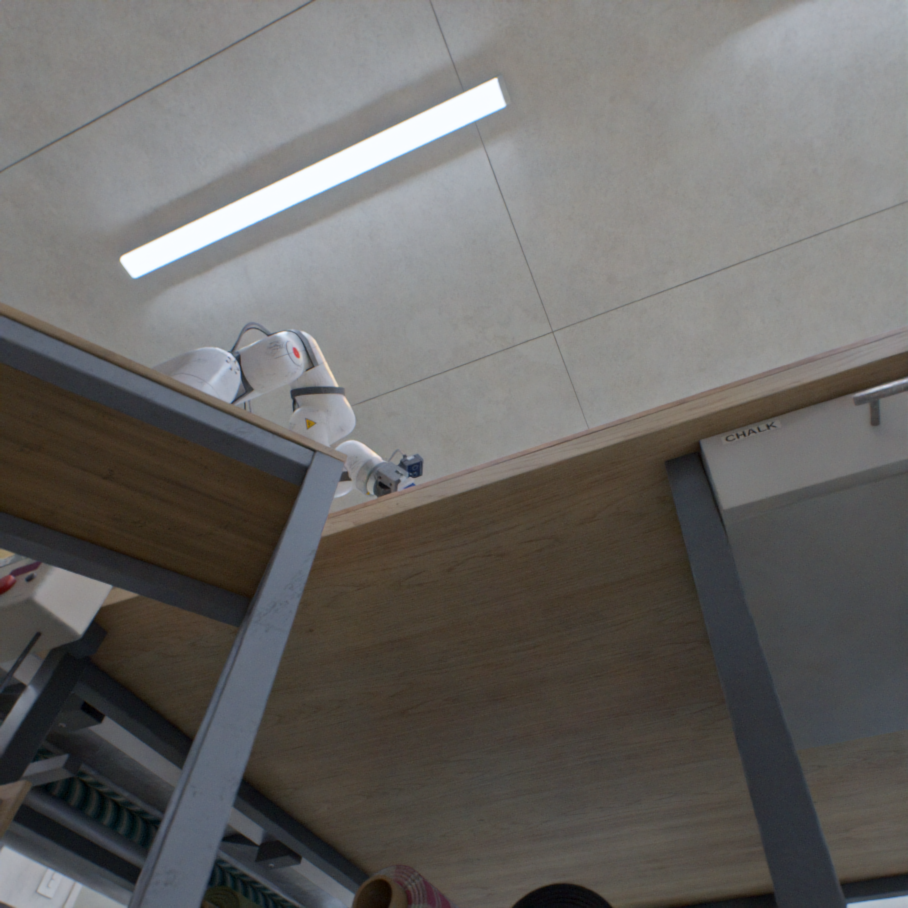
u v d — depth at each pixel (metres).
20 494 0.804
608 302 2.615
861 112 2.196
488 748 1.353
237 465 0.776
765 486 0.760
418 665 1.174
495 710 1.265
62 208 2.384
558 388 2.863
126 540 0.853
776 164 2.297
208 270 2.530
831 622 0.882
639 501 0.931
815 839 0.508
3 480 0.790
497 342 2.724
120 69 2.114
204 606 0.888
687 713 1.272
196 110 2.187
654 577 1.030
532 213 2.399
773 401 0.827
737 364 2.790
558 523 0.958
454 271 2.534
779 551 0.798
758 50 2.086
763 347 2.741
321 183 2.287
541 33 2.056
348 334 2.700
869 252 2.491
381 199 2.367
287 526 0.667
